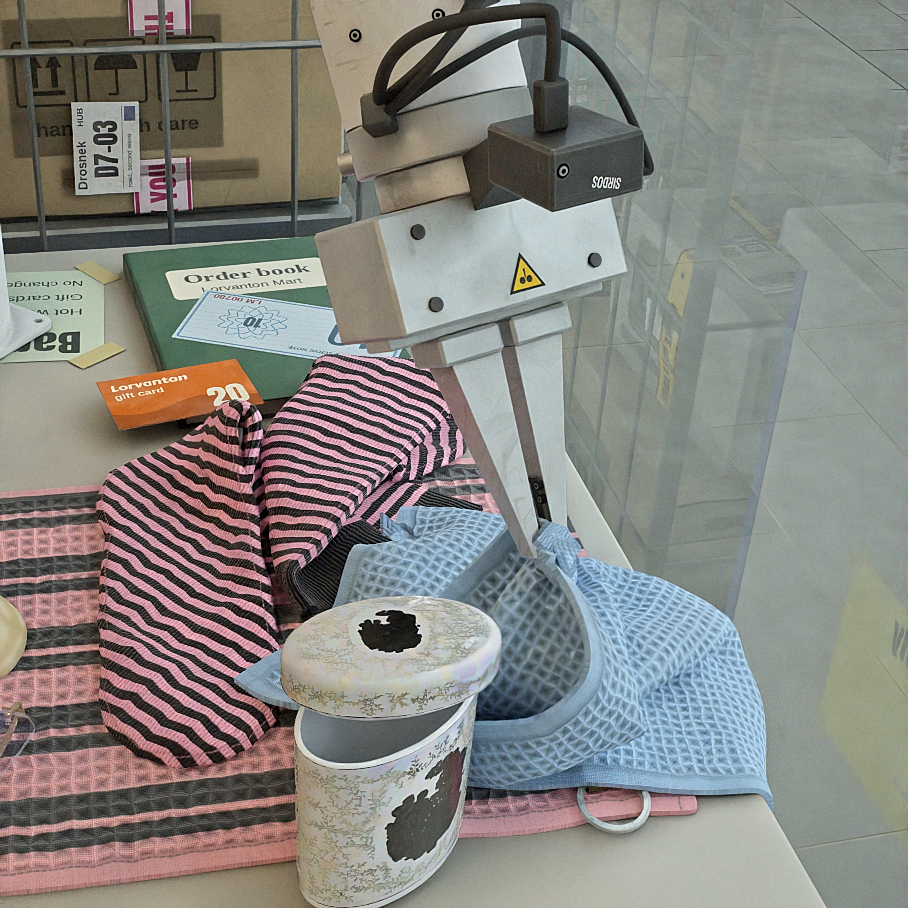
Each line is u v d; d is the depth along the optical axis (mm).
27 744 666
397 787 566
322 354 938
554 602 656
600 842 643
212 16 1137
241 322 965
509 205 611
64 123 1152
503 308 612
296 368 923
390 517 808
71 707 687
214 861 618
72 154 1168
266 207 1247
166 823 634
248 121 1190
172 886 610
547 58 536
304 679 560
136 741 663
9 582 756
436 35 587
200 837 628
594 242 631
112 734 671
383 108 589
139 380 900
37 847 619
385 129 592
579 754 628
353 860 581
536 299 619
